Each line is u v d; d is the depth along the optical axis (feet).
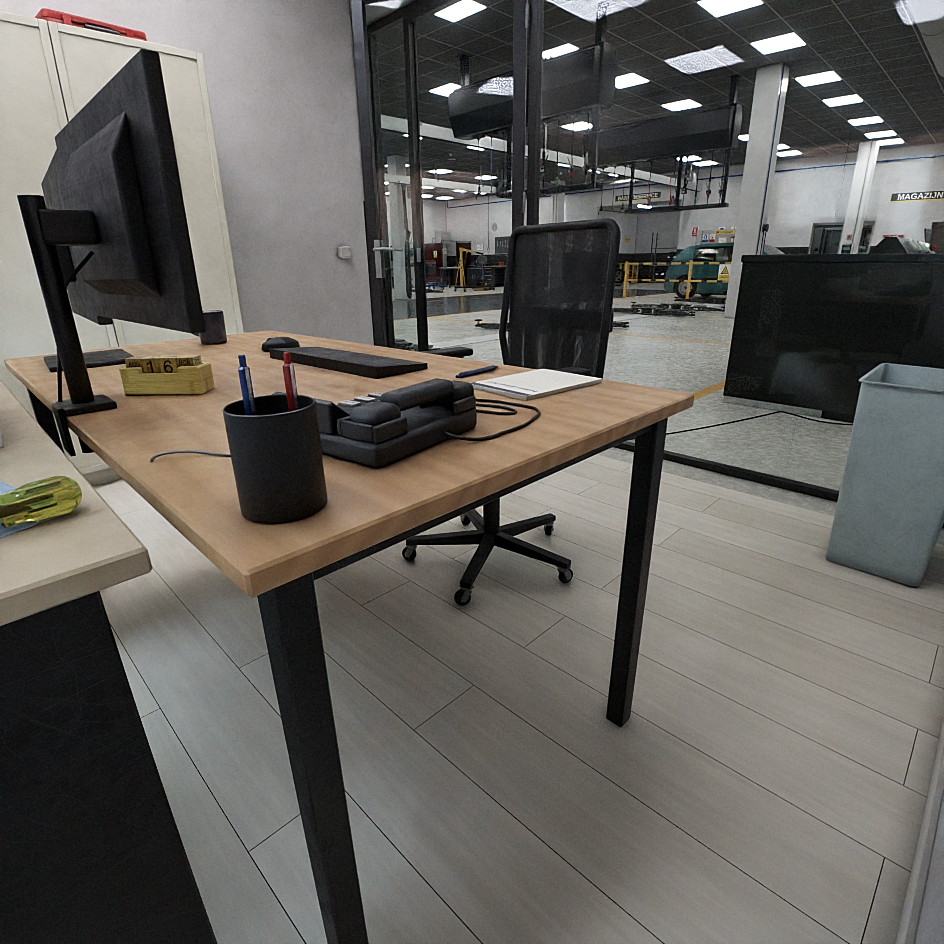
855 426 5.342
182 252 2.297
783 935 2.589
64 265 4.098
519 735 3.794
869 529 5.511
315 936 2.634
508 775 3.493
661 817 3.196
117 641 4.810
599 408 2.755
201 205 8.322
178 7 8.646
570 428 2.430
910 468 5.106
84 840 1.553
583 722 3.892
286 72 10.107
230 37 9.295
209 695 4.187
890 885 2.780
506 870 2.929
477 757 3.628
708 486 7.940
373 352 4.666
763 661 4.441
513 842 3.076
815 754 3.576
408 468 1.986
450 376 3.603
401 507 1.667
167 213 2.237
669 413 2.859
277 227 10.739
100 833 1.583
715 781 3.412
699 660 4.474
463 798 3.344
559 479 8.295
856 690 4.105
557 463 2.200
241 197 10.115
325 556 1.484
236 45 9.394
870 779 3.381
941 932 1.977
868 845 2.987
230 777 3.498
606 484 8.078
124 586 5.658
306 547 1.442
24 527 1.565
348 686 4.268
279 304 11.166
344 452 2.044
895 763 3.484
